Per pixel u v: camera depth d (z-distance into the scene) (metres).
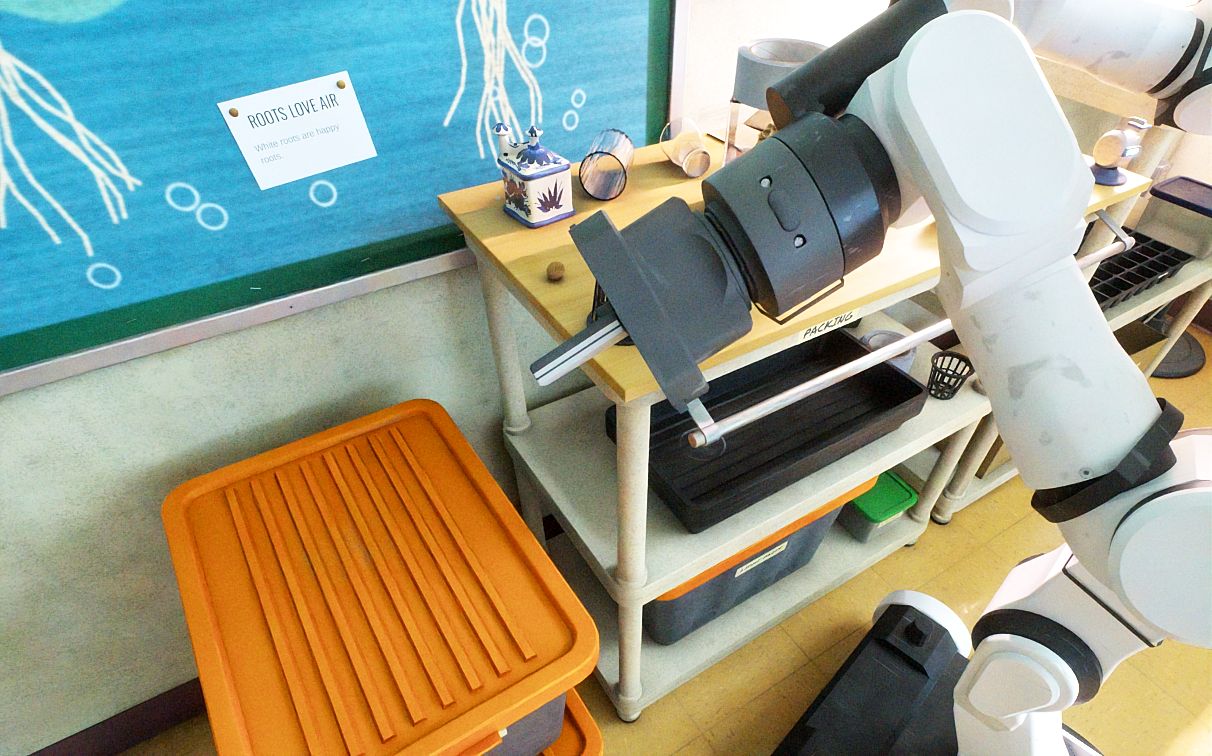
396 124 0.850
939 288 0.362
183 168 0.756
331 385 1.052
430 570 0.845
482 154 0.936
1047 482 0.348
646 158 1.002
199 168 0.765
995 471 1.732
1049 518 0.357
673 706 1.380
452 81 0.854
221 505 0.910
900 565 1.640
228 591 0.817
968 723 0.958
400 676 0.739
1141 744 1.347
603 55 0.942
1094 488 0.324
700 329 0.359
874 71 0.351
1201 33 0.610
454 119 0.885
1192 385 2.159
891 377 1.219
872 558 1.537
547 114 0.951
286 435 1.064
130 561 1.053
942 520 1.716
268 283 0.887
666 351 0.359
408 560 0.847
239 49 0.717
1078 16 0.604
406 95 0.835
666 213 0.352
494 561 0.856
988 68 0.303
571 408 1.251
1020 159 0.303
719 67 1.074
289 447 0.974
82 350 0.813
